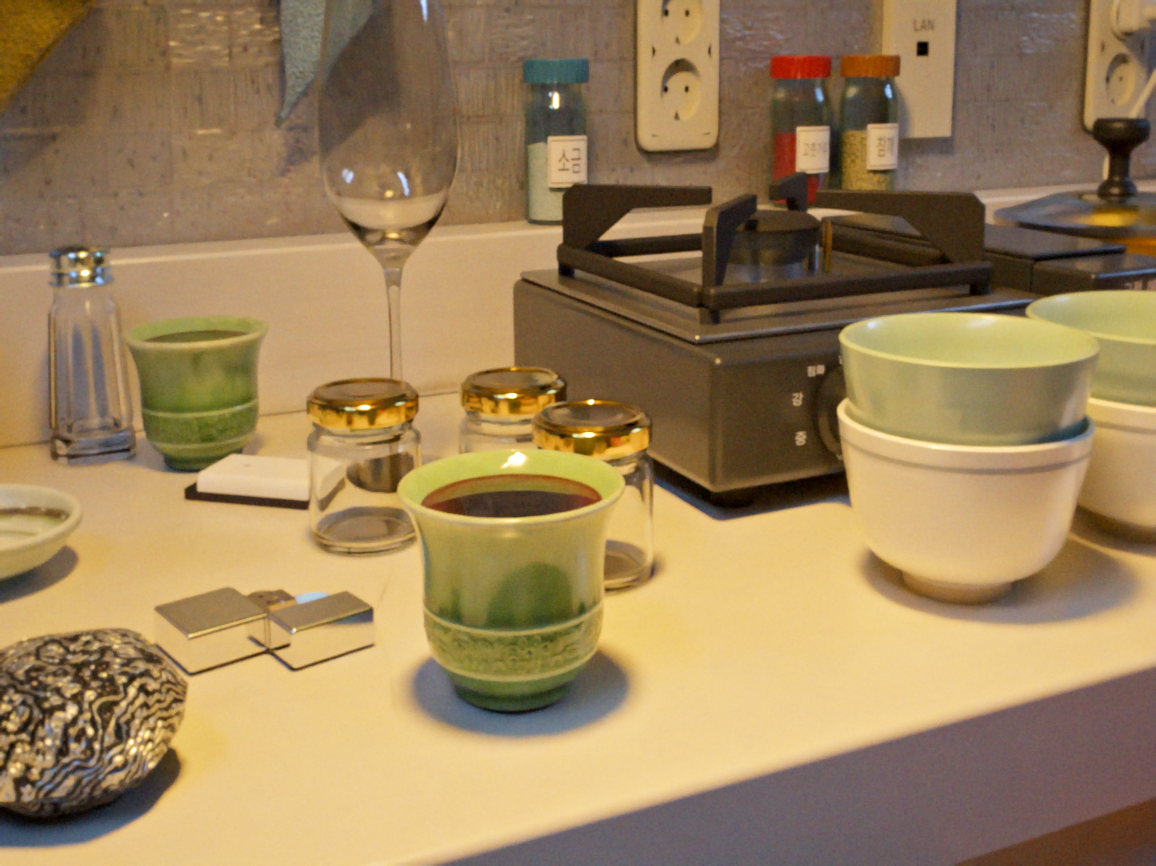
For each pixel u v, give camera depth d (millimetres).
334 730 479
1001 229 927
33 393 837
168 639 536
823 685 509
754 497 719
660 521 690
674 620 569
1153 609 574
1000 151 1217
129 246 906
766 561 634
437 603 481
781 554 642
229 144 924
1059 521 560
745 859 456
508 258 960
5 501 662
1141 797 539
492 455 534
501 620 469
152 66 894
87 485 760
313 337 908
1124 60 1261
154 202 908
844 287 751
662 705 494
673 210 1081
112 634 455
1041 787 513
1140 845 574
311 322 906
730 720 483
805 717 484
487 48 993
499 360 970
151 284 857
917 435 552
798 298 739
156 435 773
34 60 824
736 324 721
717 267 723
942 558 559
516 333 911
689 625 564
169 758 461
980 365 532
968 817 499
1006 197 1152
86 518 705
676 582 610
